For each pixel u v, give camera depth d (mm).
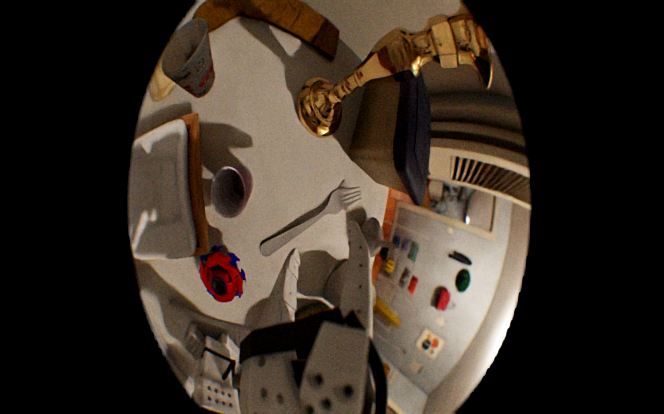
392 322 1562
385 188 262
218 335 84
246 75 84
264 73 96
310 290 183
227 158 93
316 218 160
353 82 84
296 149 137
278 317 53
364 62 66
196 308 72
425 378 814
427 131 136
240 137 98
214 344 59
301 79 122
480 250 757
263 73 95
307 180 152
